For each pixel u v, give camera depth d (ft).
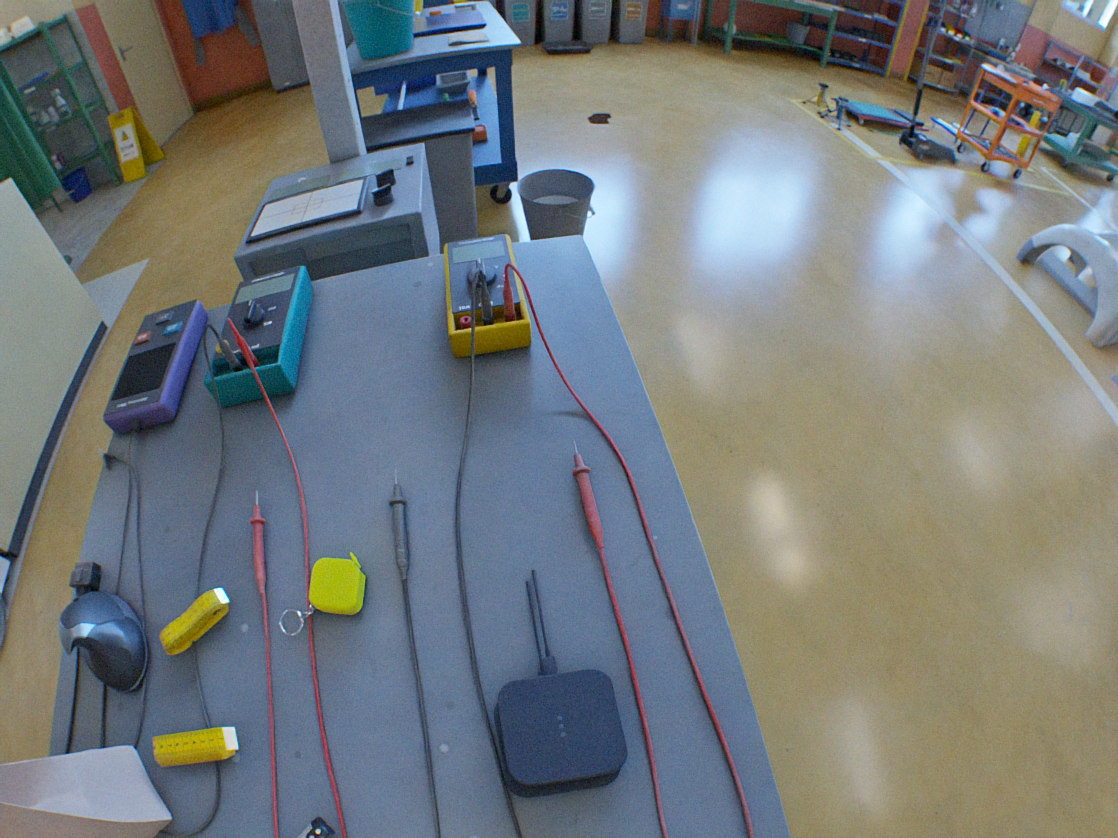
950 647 3.164
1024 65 15.346
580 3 12.593
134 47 8.609
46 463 4.120
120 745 0.922
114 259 6.908
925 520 3.918
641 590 1.342
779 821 0.919
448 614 1.296
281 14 10.193
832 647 3.313
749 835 0.899
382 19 4.271
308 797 0.944
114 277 6.506
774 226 6.690
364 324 1.966
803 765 2.770
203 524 1.414
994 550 3.654
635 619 1.292
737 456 4.396
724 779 1.008
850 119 10.505
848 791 2.591
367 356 1.860
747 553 3.845
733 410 4.699
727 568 3.776
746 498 4.144
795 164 8.152
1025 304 6.065
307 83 12.368
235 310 1.813
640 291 5.696
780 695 3.126
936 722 2.797
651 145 8.216
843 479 4.225
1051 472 4.137
